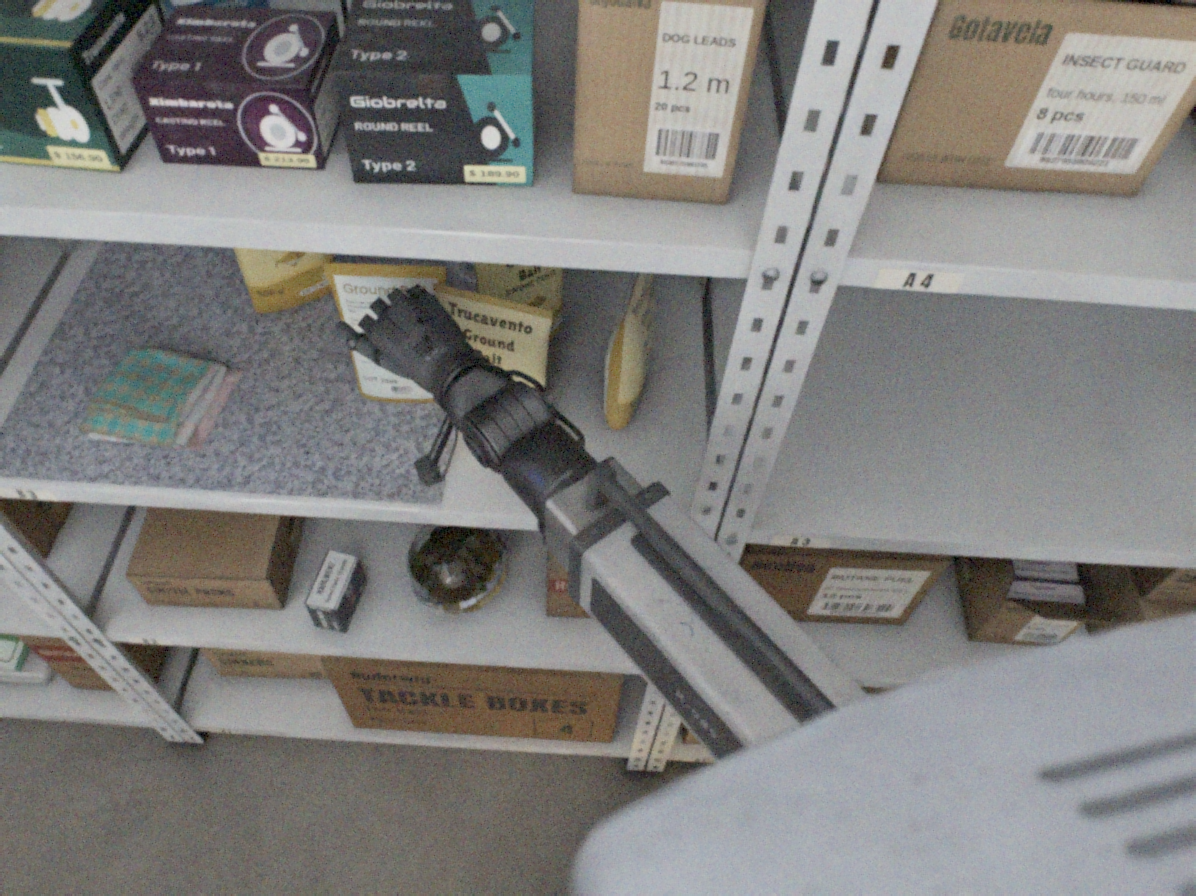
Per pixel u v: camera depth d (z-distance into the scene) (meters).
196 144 0.730
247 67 0.699
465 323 0.983
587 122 0.688
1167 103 0.704
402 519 1.063
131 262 1.268
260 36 0.727
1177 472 1.129
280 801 1.732
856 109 0.601
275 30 0.734
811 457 1.117
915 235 0.733
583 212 0.731
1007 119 0.719
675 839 0.115
